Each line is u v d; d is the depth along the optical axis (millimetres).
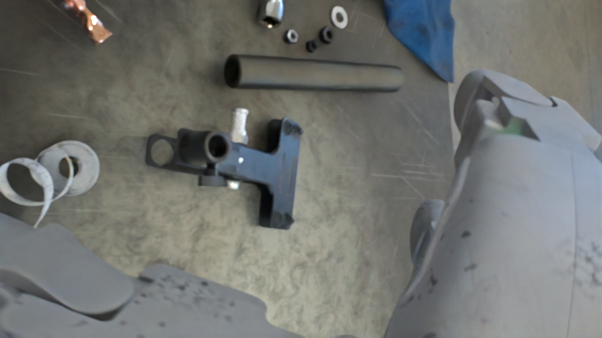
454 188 91
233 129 457
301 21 551
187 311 81
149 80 438
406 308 73
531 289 64
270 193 485
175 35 456
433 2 673
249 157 448
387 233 624
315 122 558
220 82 483
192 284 87
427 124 686
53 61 390
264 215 496
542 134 111
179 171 446
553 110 135
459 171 97
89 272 84
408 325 68
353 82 557
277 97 526
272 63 485
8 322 72
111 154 415
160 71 445
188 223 456
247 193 497
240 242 489
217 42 483
